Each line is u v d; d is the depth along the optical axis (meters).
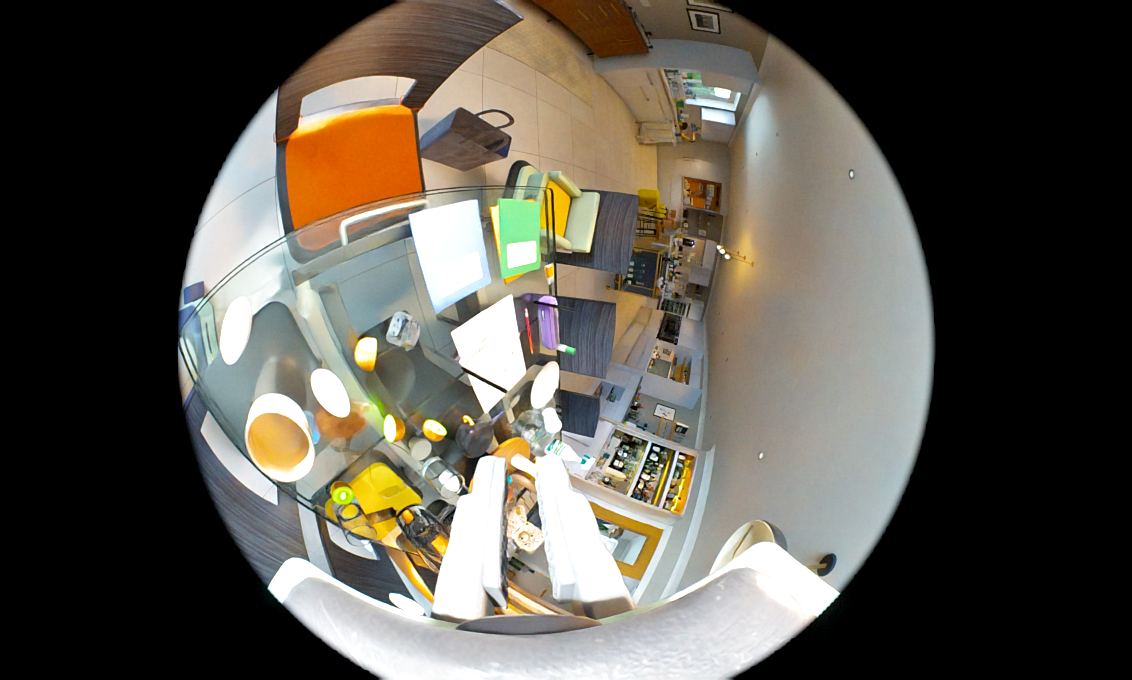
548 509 0.053
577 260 1.139
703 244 5.739
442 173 0.877
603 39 0.718
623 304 4.912
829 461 0.446
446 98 0.611
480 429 0.550
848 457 0.301
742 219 3.333
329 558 0.181
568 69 1.081
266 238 0.256
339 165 0.241
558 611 1.096
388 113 0.256
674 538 1.748
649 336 5.545
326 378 0.223
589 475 2.309
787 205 1.282
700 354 4.935
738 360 2.841
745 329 2.797
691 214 5.952
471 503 0.051
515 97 0.933
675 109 2.079
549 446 1.151
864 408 0.291
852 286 0.470
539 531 0.807
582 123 1.662
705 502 1.956
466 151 0.741
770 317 1.899
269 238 0.270
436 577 0.664
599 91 1.633
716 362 4.285
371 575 0.308
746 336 2.693
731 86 0.872
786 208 1.323
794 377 1.163
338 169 0.245
